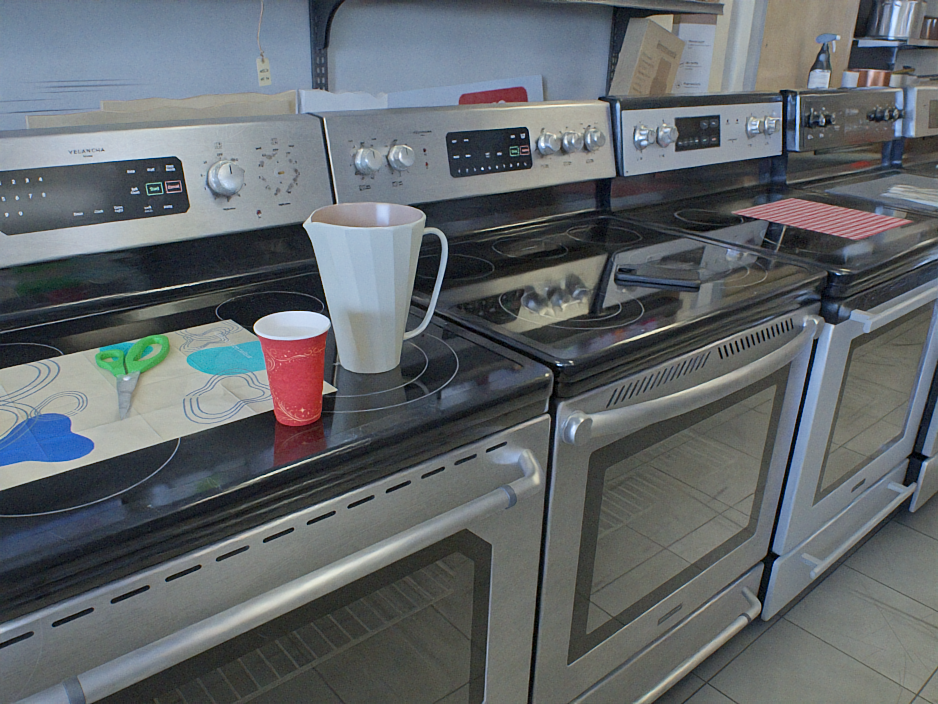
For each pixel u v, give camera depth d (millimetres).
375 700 1287
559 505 1132
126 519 677
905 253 1653
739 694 1685
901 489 2116
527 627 1156
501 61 2487
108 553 668
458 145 1525
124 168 1124
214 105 1275
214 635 701
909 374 2026
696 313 1228
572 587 1229
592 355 1062
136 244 1145
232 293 1251
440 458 918
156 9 1767
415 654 1344
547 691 1282
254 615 725
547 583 1177
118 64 1750
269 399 905
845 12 3631
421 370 996
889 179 2507
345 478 825
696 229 1767
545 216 1771
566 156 1722
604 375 1097
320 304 1215
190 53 1848
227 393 915
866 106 2509
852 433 2174
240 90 1957
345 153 1369
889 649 1820
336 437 825
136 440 806
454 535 981
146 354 1013
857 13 3775
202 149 1196
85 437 808
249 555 779
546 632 1220
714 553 1555
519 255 1513
